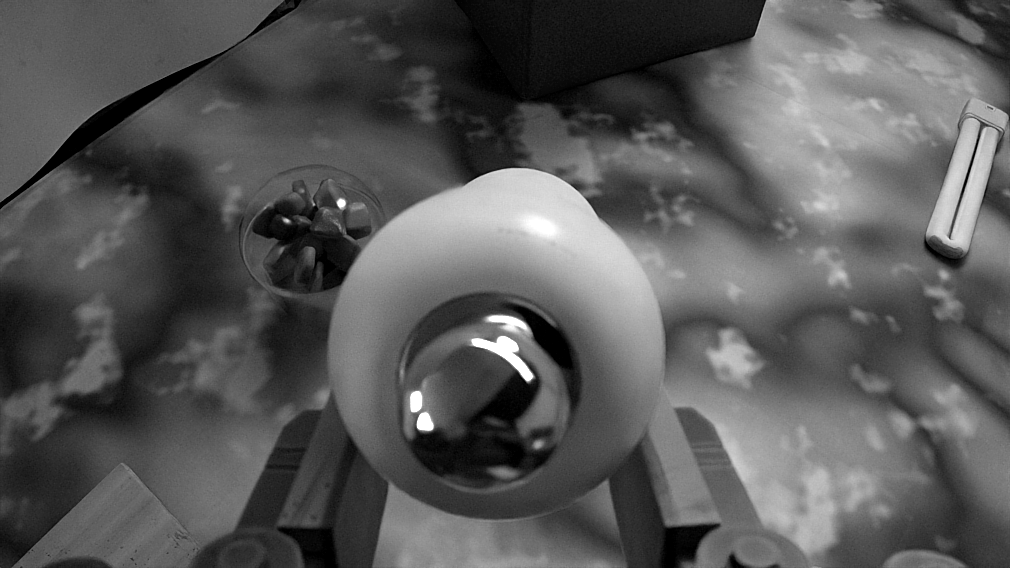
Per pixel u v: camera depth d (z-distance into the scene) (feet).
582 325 0.247
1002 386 1.503
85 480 1.356
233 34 2.182
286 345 1.556
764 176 1.882
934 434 1.436
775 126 2.003
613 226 1.769
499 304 0.247
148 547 1.243
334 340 0.271
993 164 1.940
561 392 0.214
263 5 2.268
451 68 2.134
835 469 1.394
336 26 2.267
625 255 0.274
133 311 1.603
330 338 0.278
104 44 1.909
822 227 1.778
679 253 1.721
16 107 1.734
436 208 0.269
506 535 1.318
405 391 0.213
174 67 2.118
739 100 2.068
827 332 1.590
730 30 2.165
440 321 0.249
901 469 1.391
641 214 1.794
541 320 0.247
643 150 1.931
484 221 0.256
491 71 2.127
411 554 1.293
